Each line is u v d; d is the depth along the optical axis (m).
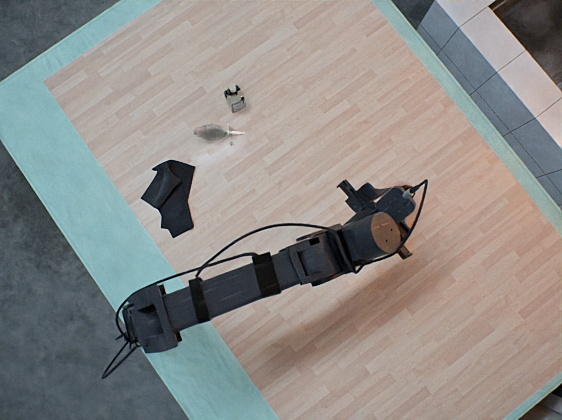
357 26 1.092
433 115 1.065
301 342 1.003
